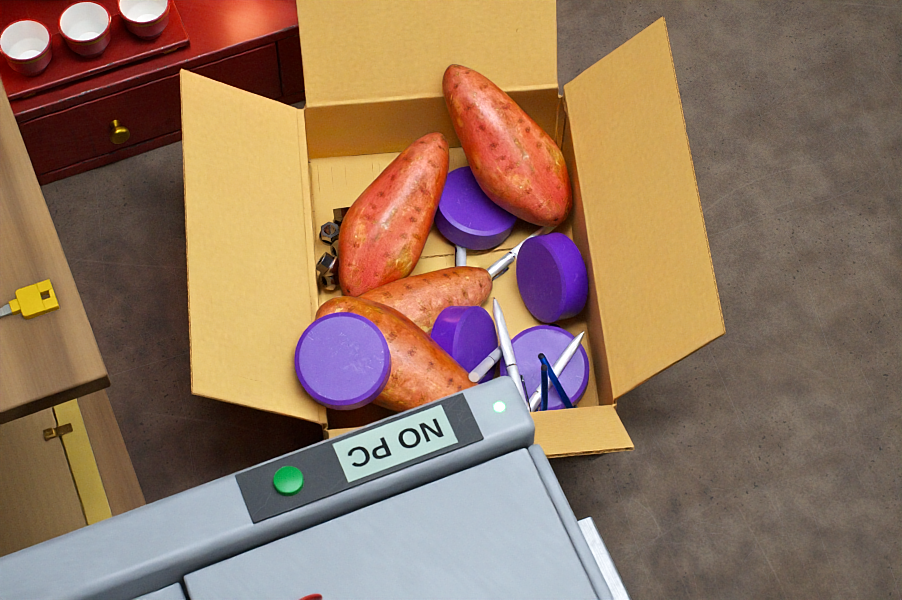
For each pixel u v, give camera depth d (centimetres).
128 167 217.8
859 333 207.3
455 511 104.0
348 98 208.8
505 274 210.4
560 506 104.1
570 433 181.7
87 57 206.4
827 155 218.7
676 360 185.5
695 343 184.2
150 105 212.2
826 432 201.4
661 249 191.2
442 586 101.9
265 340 189.6
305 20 204.7
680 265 188.6
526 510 104.0
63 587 100.4
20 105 205.5
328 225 210.9
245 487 103.1
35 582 100.6
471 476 105.0
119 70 207.8
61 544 101.6
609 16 228.6
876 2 229.6
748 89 223.3
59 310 130.0
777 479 198.7
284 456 104.3
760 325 207.7
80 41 202.4
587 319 206.1
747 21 228.2
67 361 128.1
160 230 213.7
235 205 195.7
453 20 206.0
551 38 207.7
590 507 197.1
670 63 197.7
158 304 209.0
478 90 204.6
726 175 217.3
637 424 201.8
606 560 127.4
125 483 158.9
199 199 193.1
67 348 128.6
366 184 215.8
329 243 210.9
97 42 203.3
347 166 217.0
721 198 215.8
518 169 204.2
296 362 187.2
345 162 217.2
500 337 199.8
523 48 208.0
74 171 216.5
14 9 211.9
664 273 190.0
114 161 217.9
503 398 105.9
